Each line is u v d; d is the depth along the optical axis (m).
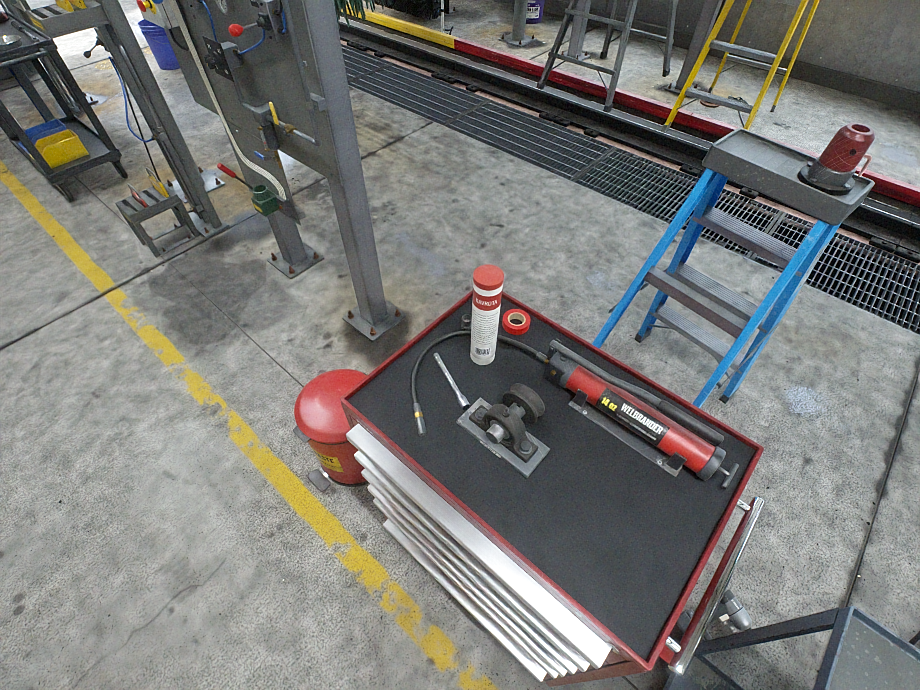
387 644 1.467
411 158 3.313
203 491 1.781
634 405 0.838
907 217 2.831
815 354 2.196
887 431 1.938
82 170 2.900
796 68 4.149
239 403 2.030
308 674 1.418
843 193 1.053
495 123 3.682
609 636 0.657
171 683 1.401
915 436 1.922
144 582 1.579
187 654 1.449
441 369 0.954
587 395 0.867
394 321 2.314
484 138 3.494
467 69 4.116
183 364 2.164
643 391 0.804
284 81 1.512
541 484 0.808
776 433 1.934
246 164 2.124
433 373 0.957
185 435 1.932
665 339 2.256
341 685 1.400
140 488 1.788
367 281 2.072
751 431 1.940
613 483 0.809
